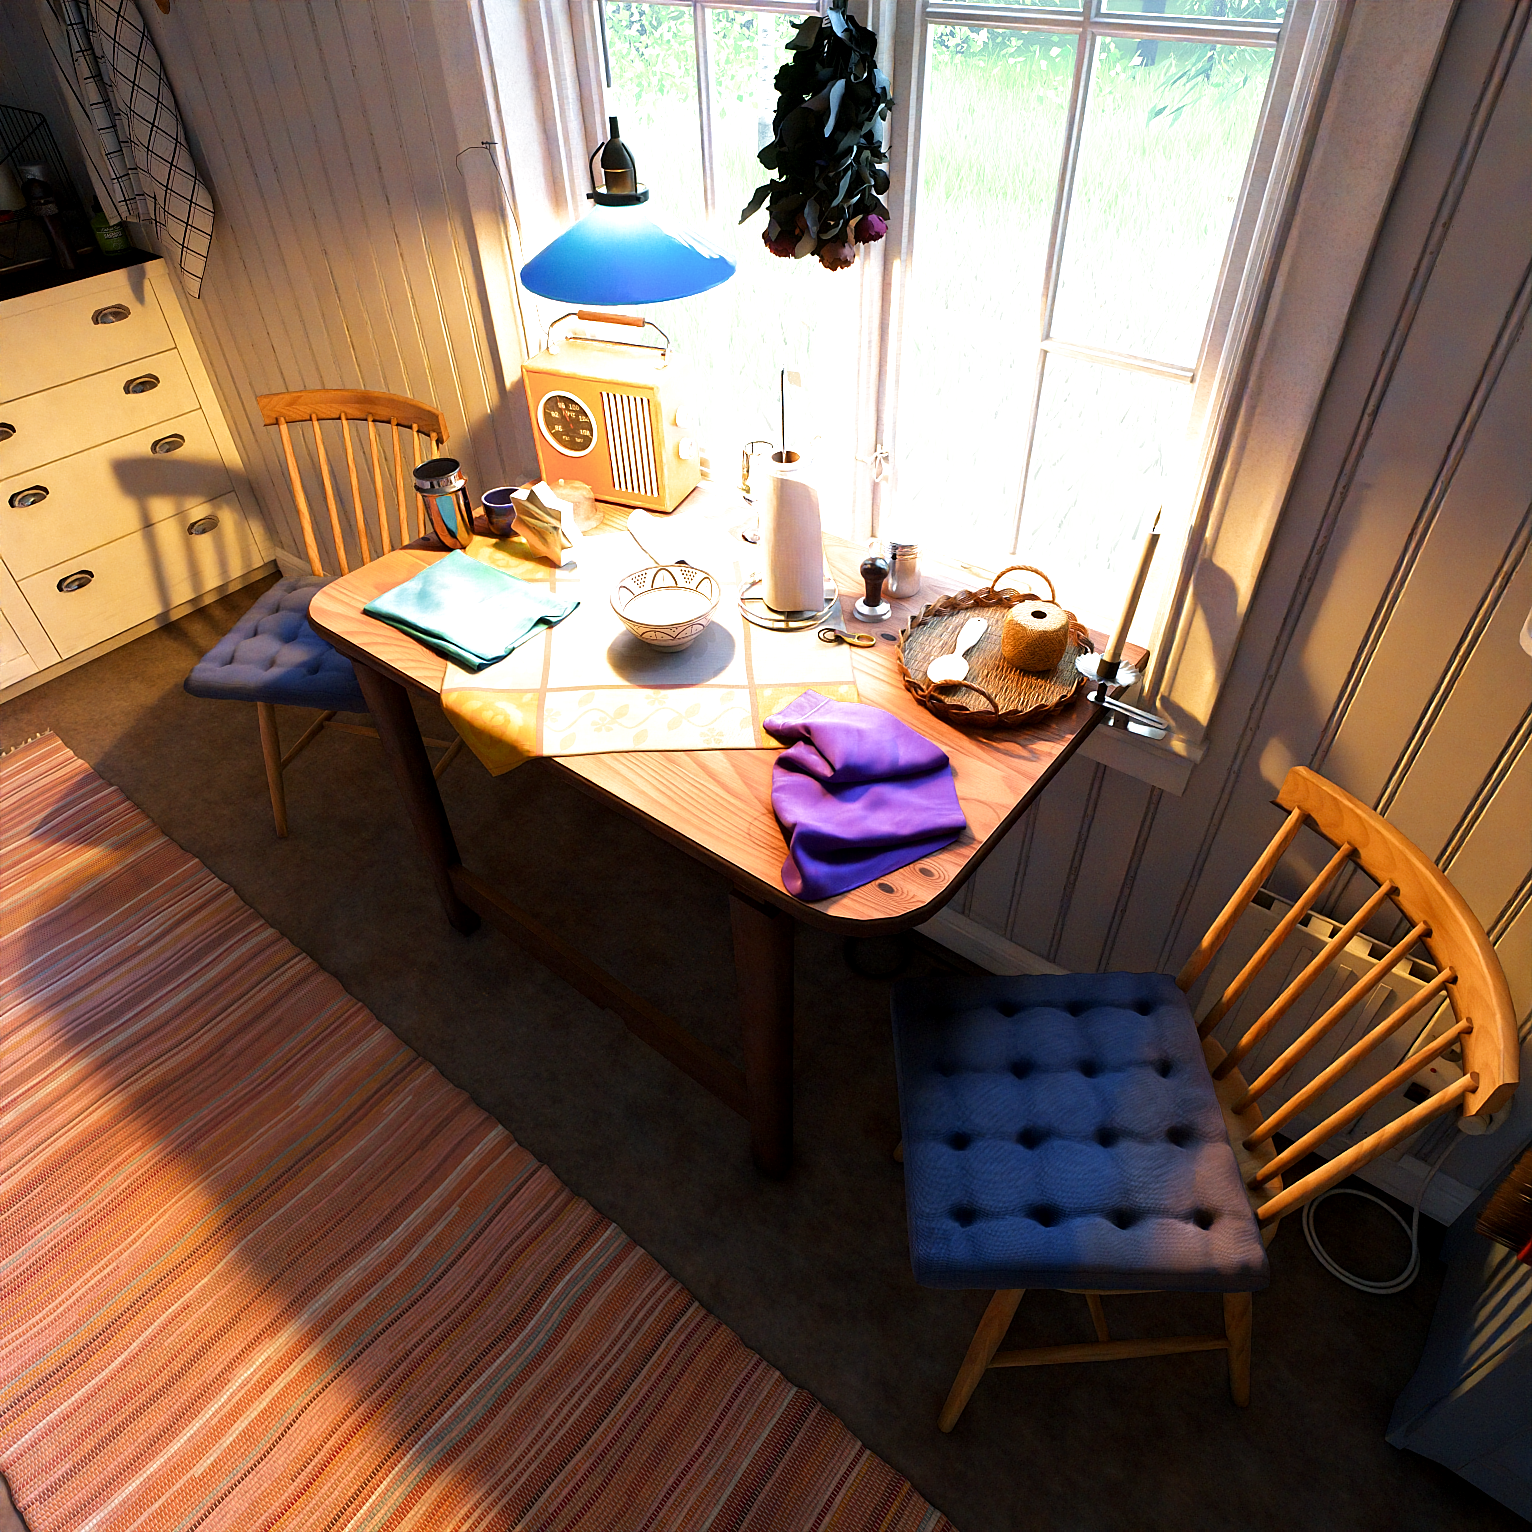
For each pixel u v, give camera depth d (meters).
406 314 2.024
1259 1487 1.357
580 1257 1.594
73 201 2.662
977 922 1.941
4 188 2.496
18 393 2.404
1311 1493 1.350
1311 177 0.979
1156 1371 1.461
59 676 2.768
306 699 1.890
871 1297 1.545
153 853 2.261
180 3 1.935
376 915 2.121
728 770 1.304
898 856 1.179
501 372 1.937
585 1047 1.877
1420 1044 1.367
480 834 2.287
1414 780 1.256
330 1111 1.788
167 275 2.551
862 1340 1.501
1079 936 1.787
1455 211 0.940
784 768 1.295
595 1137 1.746
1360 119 0.933
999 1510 1.345
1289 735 1.328
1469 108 0.894
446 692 1.433
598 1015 1.927
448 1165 1.710
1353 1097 1.495
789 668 1.459
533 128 1.640
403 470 2.359
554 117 1.634
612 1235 1.617
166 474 2.737
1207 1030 1.319
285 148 1.976
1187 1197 1.138
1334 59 0.922
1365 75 0.914
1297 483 1.152
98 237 2.495
